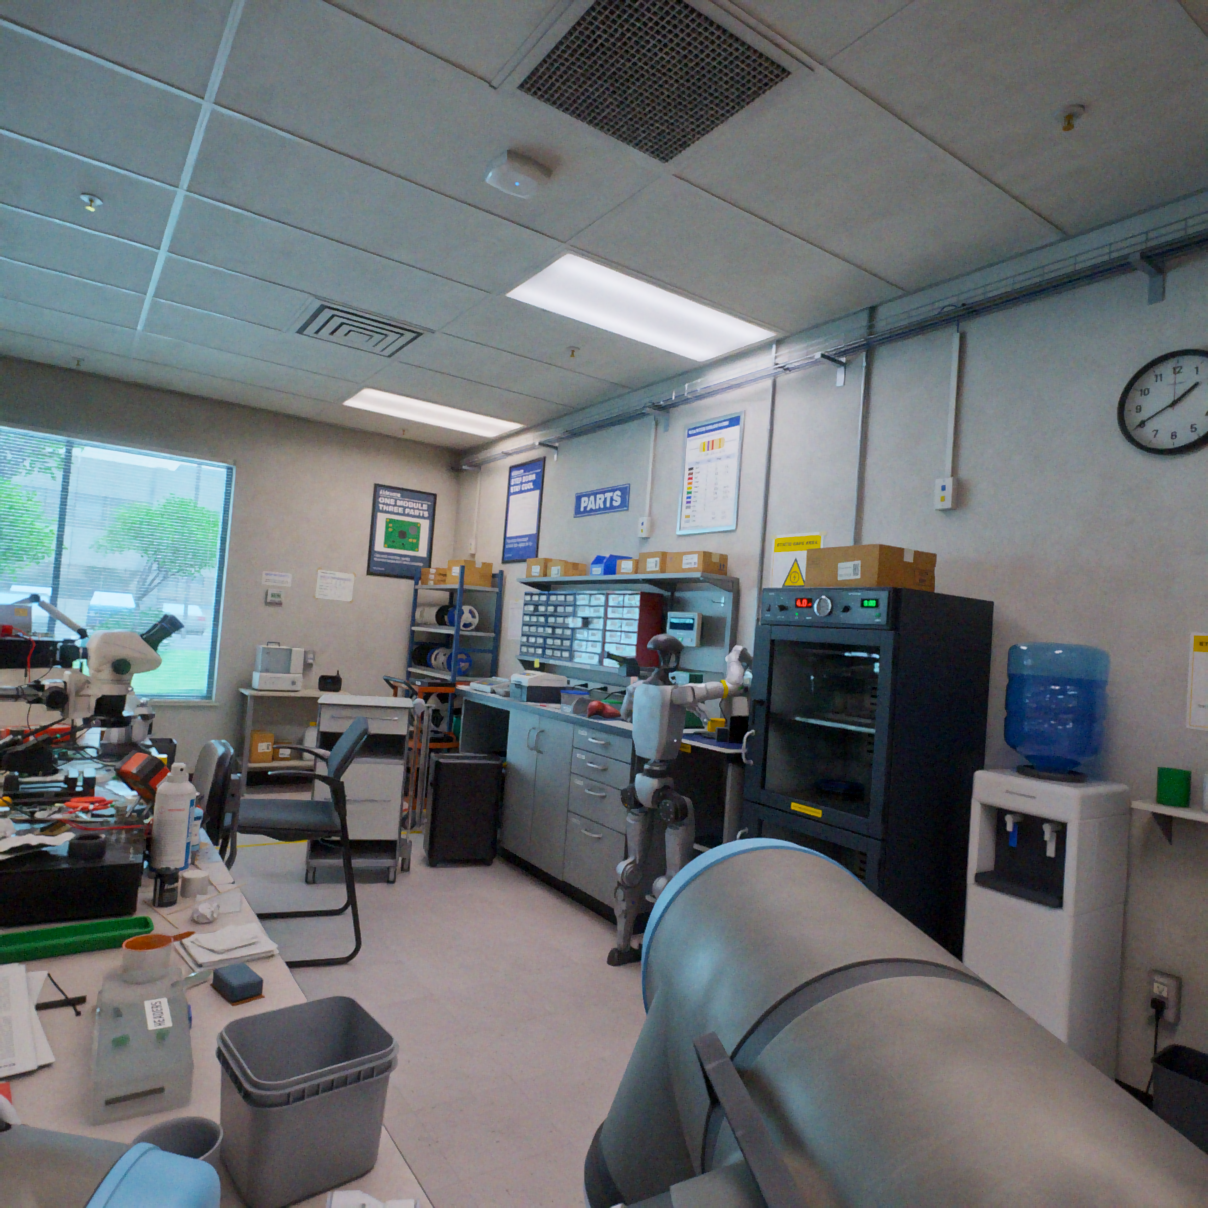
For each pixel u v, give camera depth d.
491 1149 1.992
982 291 2.936
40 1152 0.201
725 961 0.180
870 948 0.161
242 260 3.352
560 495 5.337
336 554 6.192
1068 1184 0.093
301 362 4.666
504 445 6.093
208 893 1.358
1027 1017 0.142
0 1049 0.841
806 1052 0.136
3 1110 0.213
